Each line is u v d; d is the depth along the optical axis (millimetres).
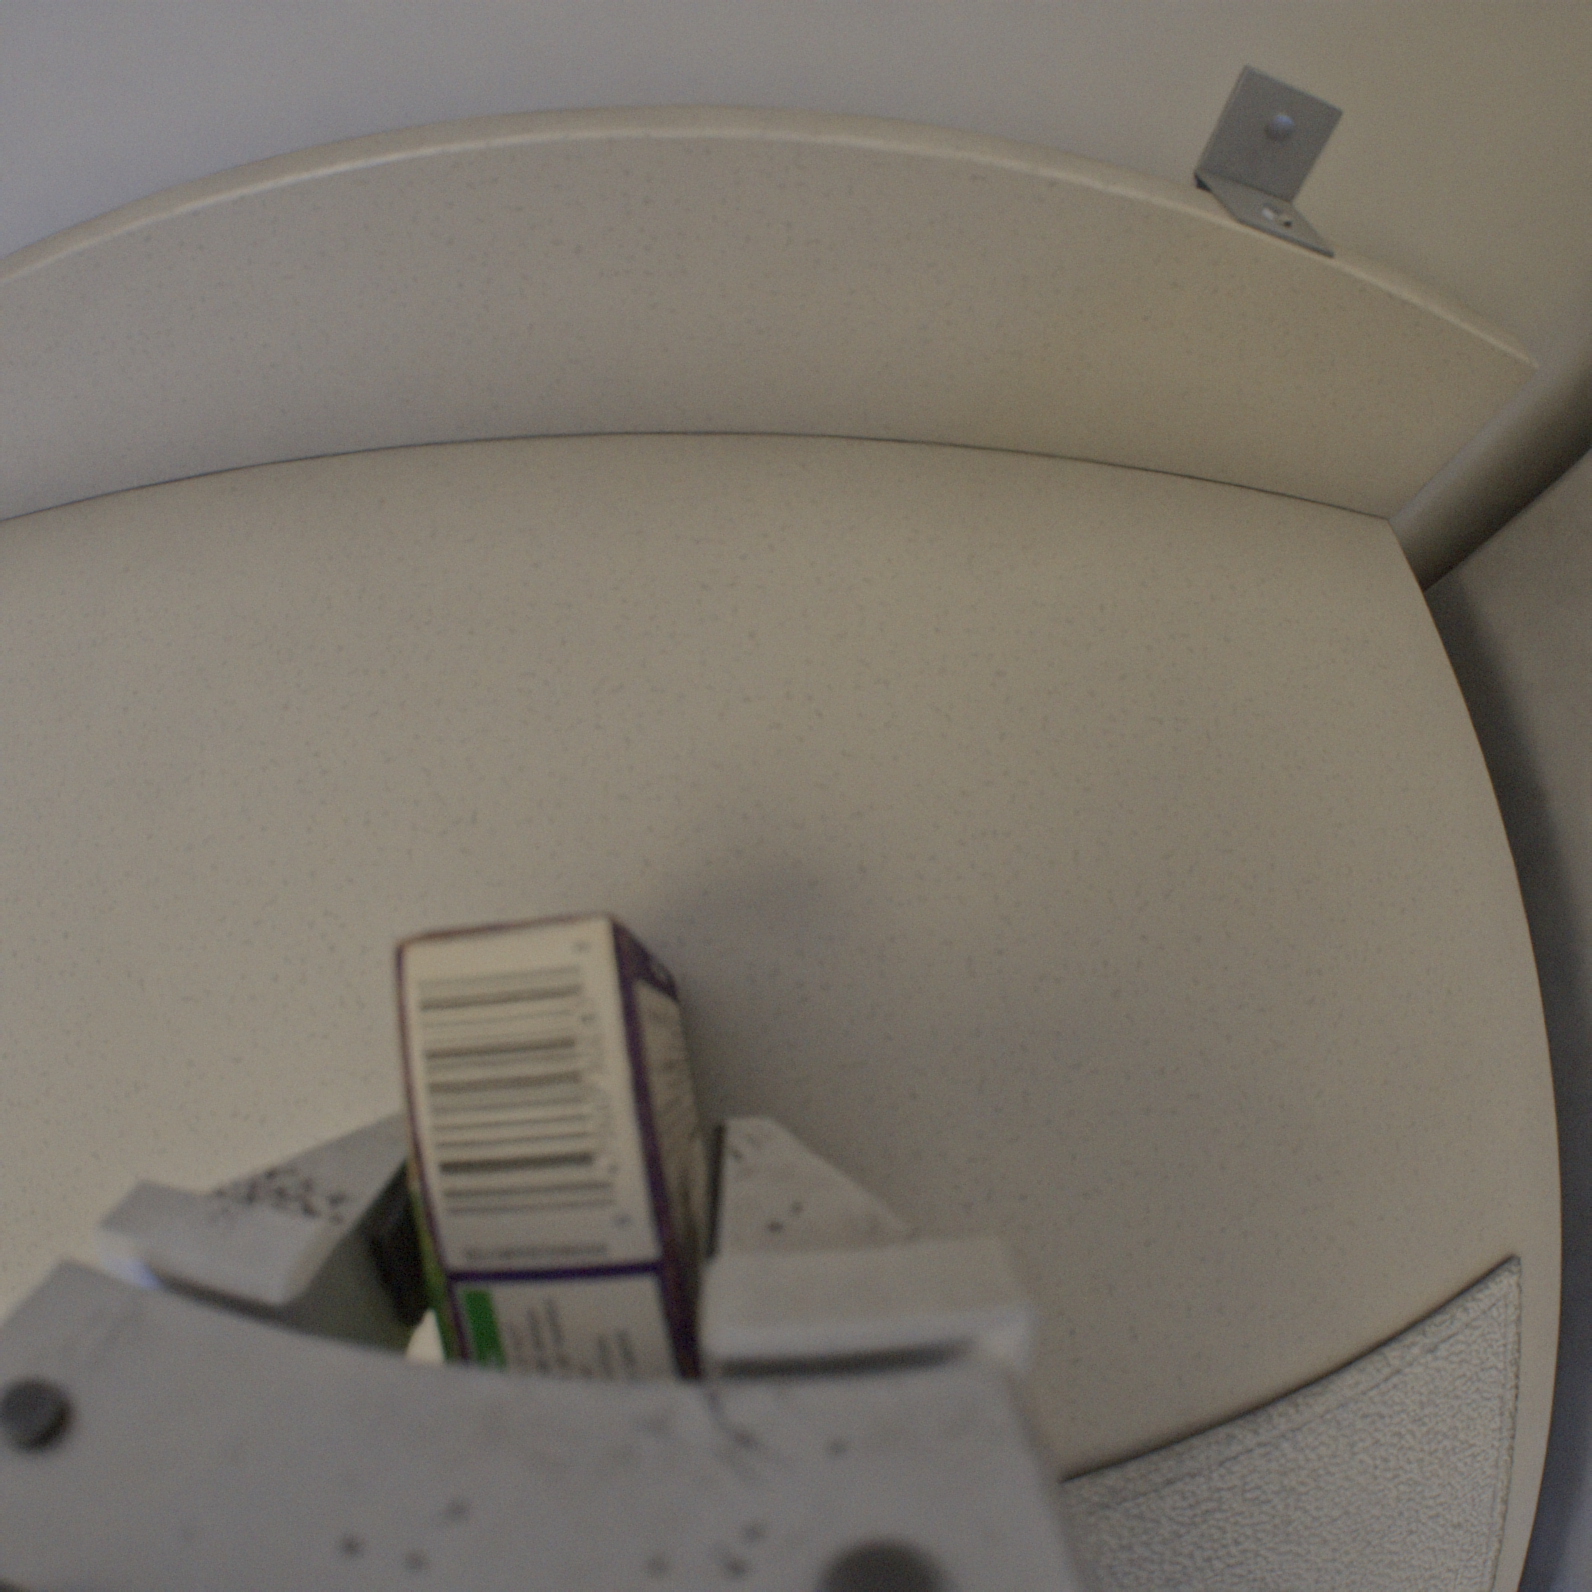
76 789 135
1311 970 161
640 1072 71
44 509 163
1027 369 179
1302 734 187
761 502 190
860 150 121
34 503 158
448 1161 65
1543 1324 126
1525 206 123
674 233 137
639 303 154
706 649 172
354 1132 74
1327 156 130
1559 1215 140
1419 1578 90
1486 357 153
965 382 184
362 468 181
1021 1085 144
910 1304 51
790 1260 56
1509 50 81
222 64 86
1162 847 168
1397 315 147
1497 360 153
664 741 162
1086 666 184
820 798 162
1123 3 103
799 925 151
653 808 156
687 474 191
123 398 138
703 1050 139
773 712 168
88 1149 106
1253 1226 136
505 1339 60
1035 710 177
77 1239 97
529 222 128
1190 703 185
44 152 80
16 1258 89
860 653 177
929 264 149
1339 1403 116
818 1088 139
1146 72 118
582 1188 66
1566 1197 151
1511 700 200
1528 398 194
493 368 165
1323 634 203
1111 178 129
